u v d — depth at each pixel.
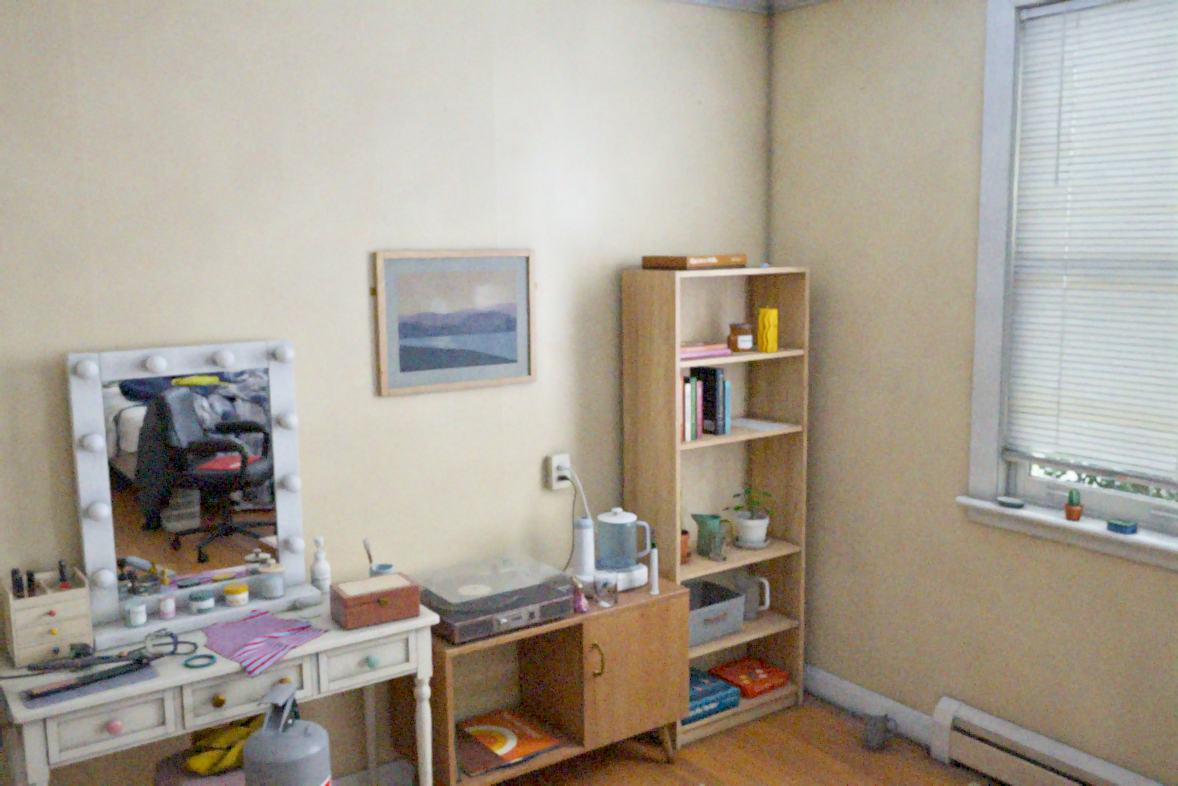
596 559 3.879
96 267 2.819
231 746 2.805
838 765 3.644
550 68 3.540
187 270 2.952
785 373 4.001
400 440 3.379
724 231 4.053
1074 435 3.246
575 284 3.693
